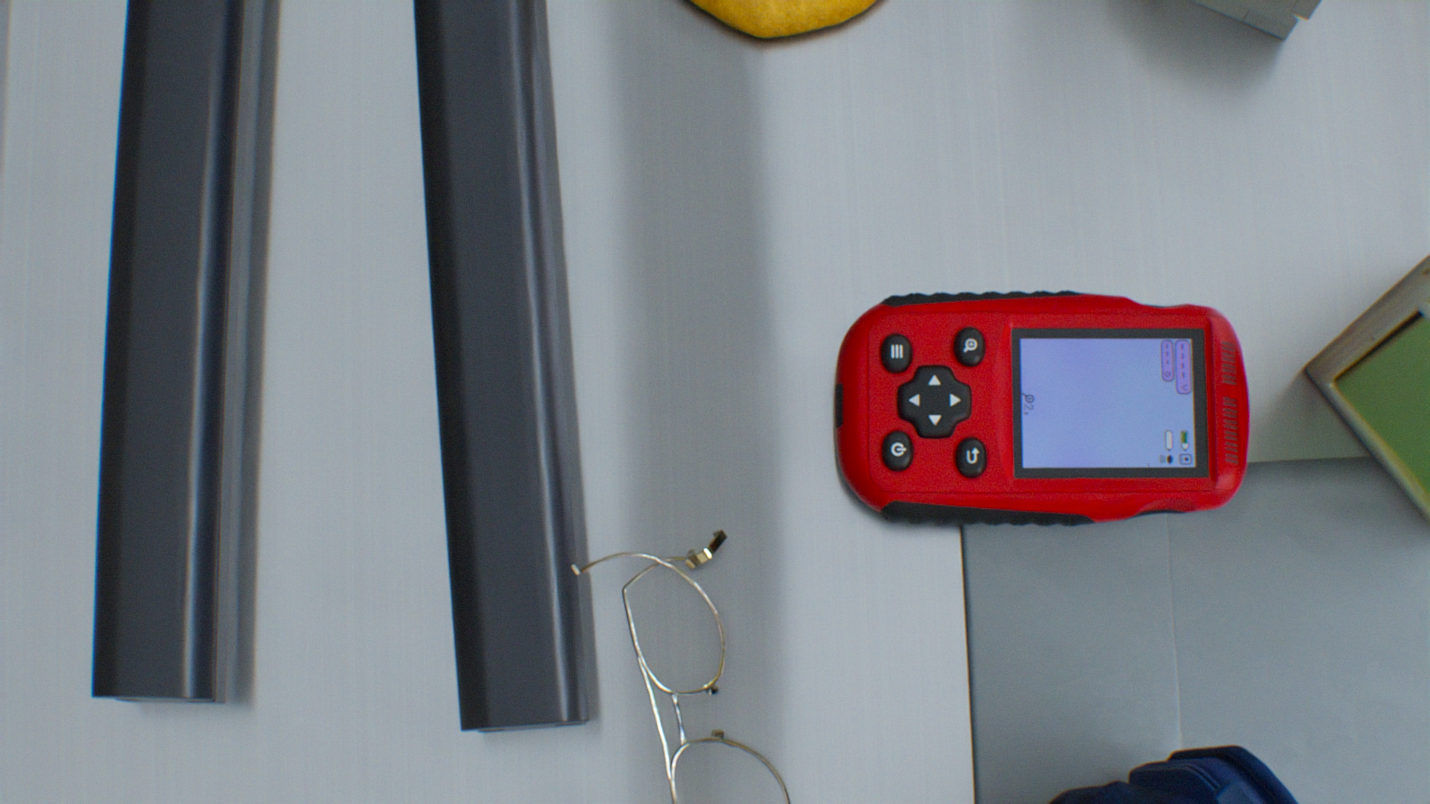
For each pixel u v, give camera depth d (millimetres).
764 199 766
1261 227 760
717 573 743
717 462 750
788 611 740
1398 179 762
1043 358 732
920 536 744
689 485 749
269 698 740
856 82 773
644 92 774
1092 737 729
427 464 753
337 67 779
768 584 742
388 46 780
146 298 721
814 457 750
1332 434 746
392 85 777
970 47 774
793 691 736
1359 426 737
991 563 741
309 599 745
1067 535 742
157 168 729
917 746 731
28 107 780
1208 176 764
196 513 711
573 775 732
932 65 773
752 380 755
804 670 737
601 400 755
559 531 707
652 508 748
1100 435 726
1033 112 769
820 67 774
